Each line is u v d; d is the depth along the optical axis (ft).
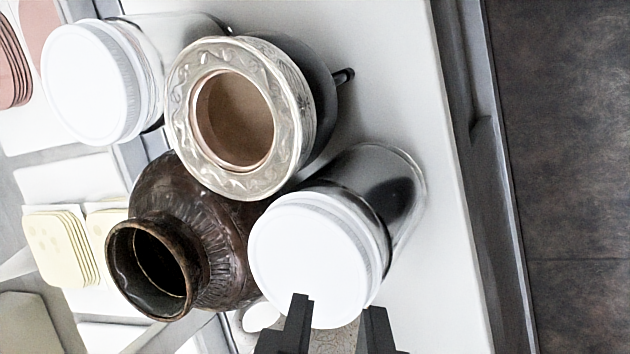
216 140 1.005
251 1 1.185
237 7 1.209
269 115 1.151
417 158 1.120
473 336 1.210
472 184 1.280
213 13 1.248
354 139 1.179
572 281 3.603
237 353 1.670
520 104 3.363
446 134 1.073
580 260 3.526
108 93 0.929
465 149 1.251
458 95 1.241
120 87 0.902
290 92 0.824
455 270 1.172
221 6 1.229
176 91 0.946
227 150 1.006
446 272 1.185
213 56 0.876
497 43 3.302
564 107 3.243
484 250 1.324
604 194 3.306
